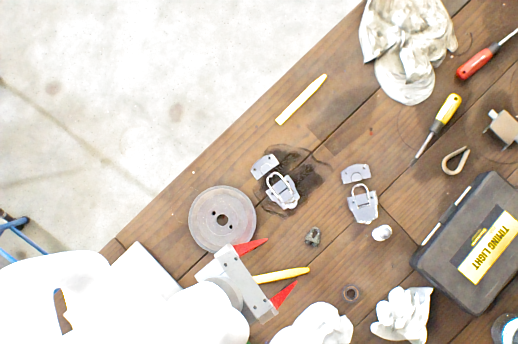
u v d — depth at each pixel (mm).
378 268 1329
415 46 1306
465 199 1260
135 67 2335
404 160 1339
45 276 897
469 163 1334
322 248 1335
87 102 2334
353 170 1331
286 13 2326
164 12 2342
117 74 2336
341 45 1355
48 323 873
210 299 1023
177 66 2330
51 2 2359
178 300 1013
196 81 2324
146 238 1348
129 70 2335
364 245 1333
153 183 2311
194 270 1341
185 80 2326
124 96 2330
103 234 2307
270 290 1334
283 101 1353
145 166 2315
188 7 2340
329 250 1334
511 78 1340
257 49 2323
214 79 2323
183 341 902
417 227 1331
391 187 1337
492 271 1237
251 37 2326
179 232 1346
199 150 2311
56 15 2355
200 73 2325
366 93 1348
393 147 1341
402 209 1334
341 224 1336
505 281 1235
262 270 1337
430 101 1343
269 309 1108
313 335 1298
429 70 1309
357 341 1323
